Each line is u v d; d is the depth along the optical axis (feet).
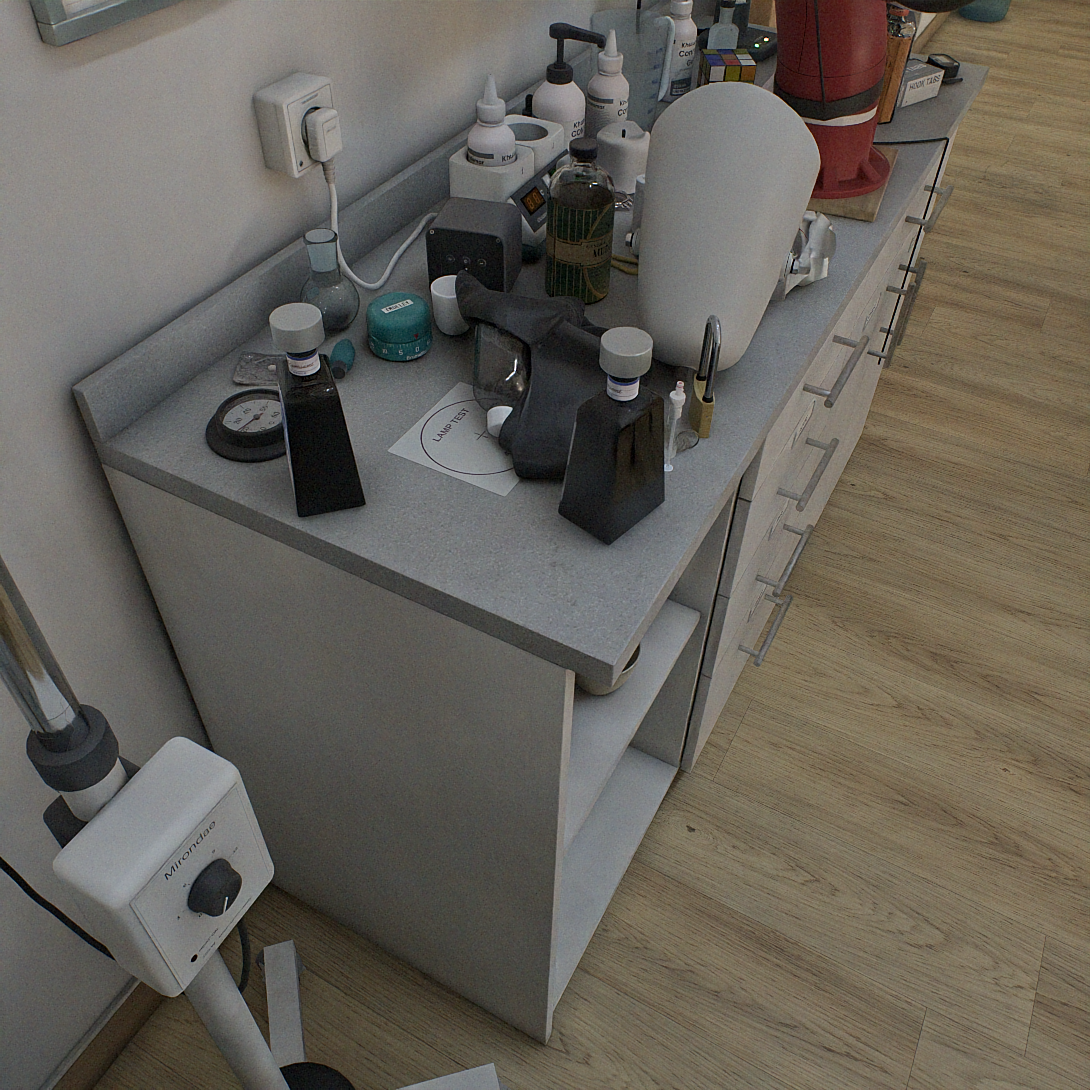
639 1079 4.484
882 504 7.305
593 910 4.716
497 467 2.999
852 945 4.941
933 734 5.854
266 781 4.210
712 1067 4.526
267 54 3.219
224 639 3.512
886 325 6.215
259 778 4.230
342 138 3.697
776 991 4.774
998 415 8.112
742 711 5.948
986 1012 4.722
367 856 4.176
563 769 2.941
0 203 2.580
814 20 3.885
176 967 2.106
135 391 3.089
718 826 5.398
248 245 3.452
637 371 2.450
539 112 4.167
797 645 6.324
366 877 4.347
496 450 3.057
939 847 5.332
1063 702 6.039
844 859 5.272
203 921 2.139
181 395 3.233
